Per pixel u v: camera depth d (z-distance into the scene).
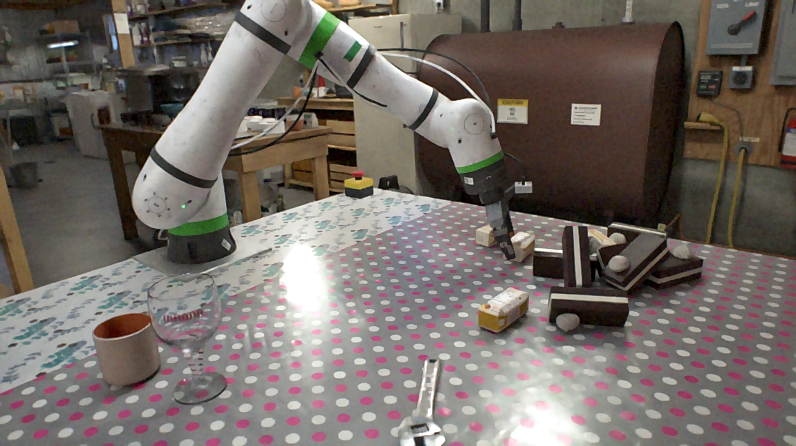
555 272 1.027
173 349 0.825
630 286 0.943
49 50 9.219
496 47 3.180
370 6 4.134
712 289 0.962
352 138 4.490
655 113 2.745
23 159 7.542
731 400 0.658
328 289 1.023
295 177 5.127
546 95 2.956
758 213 3.045
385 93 1.132
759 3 2.672
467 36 3.419
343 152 5.167
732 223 3.148
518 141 3.144
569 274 0.929
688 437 0.598
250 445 0.613
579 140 2.903
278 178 5.248
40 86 9.077
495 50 3.173
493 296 0.969
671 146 3.179
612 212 3.003
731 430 0.606
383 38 3.669
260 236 1.347
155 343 0.756
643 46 2.642
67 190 5.492
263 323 0.899
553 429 0.621
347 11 4.496
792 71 2.657
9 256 1.510
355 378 0.736
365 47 1.101
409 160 3.812
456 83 3.316
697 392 0.676
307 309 0.944
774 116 2.857
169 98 3.323
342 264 1.144
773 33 2.761
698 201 3.239
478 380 0.721
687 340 0.798
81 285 1.082
